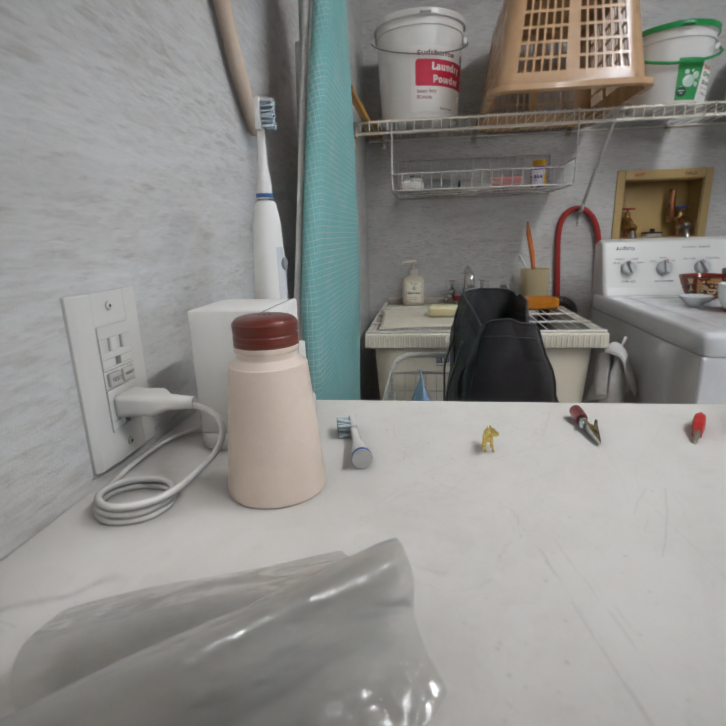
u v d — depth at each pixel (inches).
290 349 11.04
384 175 67.16
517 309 37.61
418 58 52.83
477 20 61.14
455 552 9.54
